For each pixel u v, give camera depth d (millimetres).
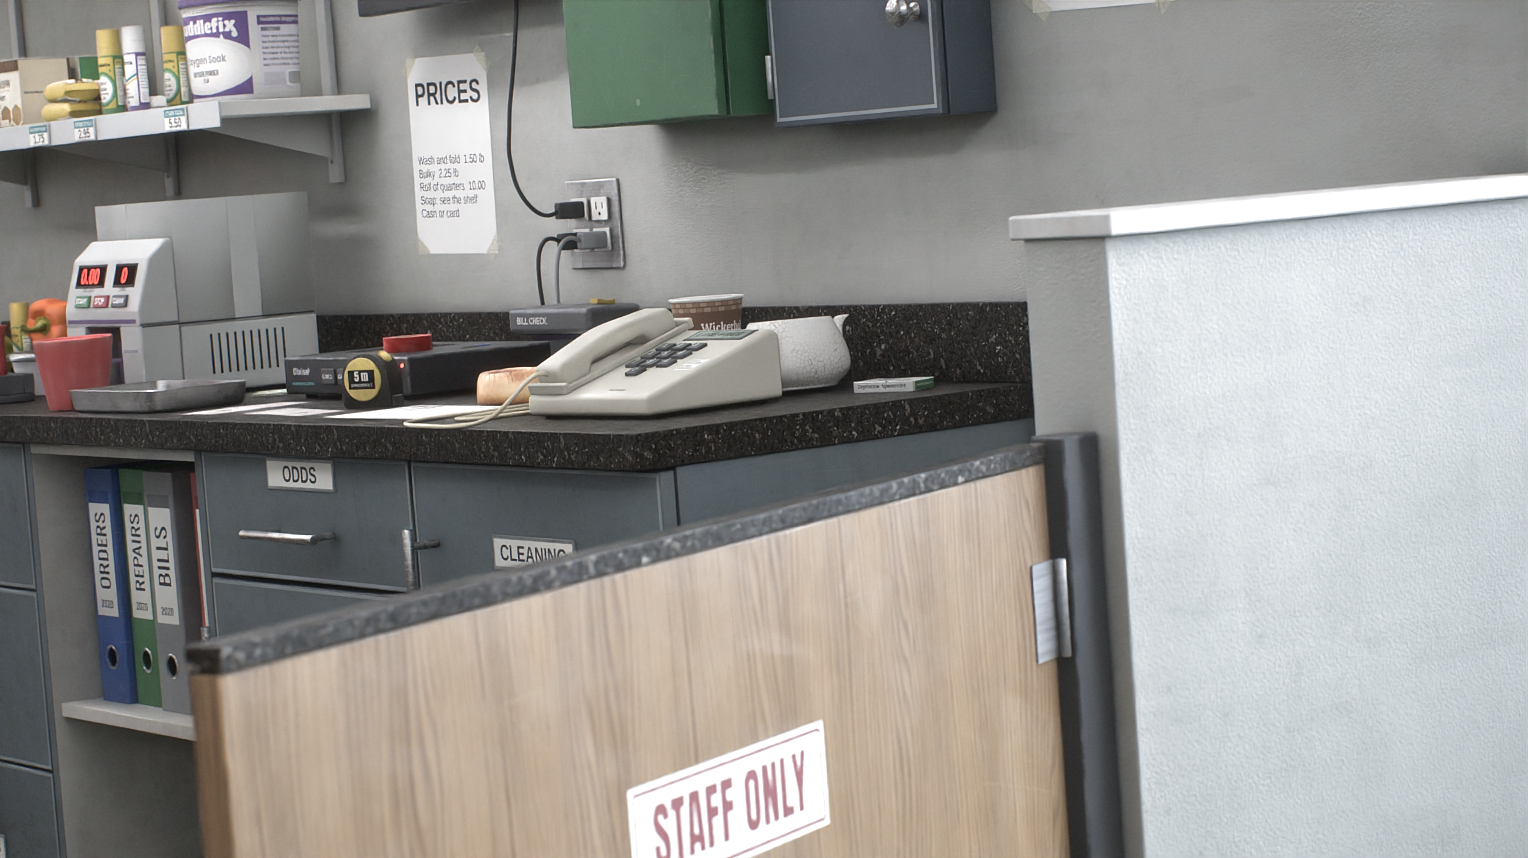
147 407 4299
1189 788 2808
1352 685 2928
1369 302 2933
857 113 3784
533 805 2103
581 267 4380
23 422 4492
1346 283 2915
